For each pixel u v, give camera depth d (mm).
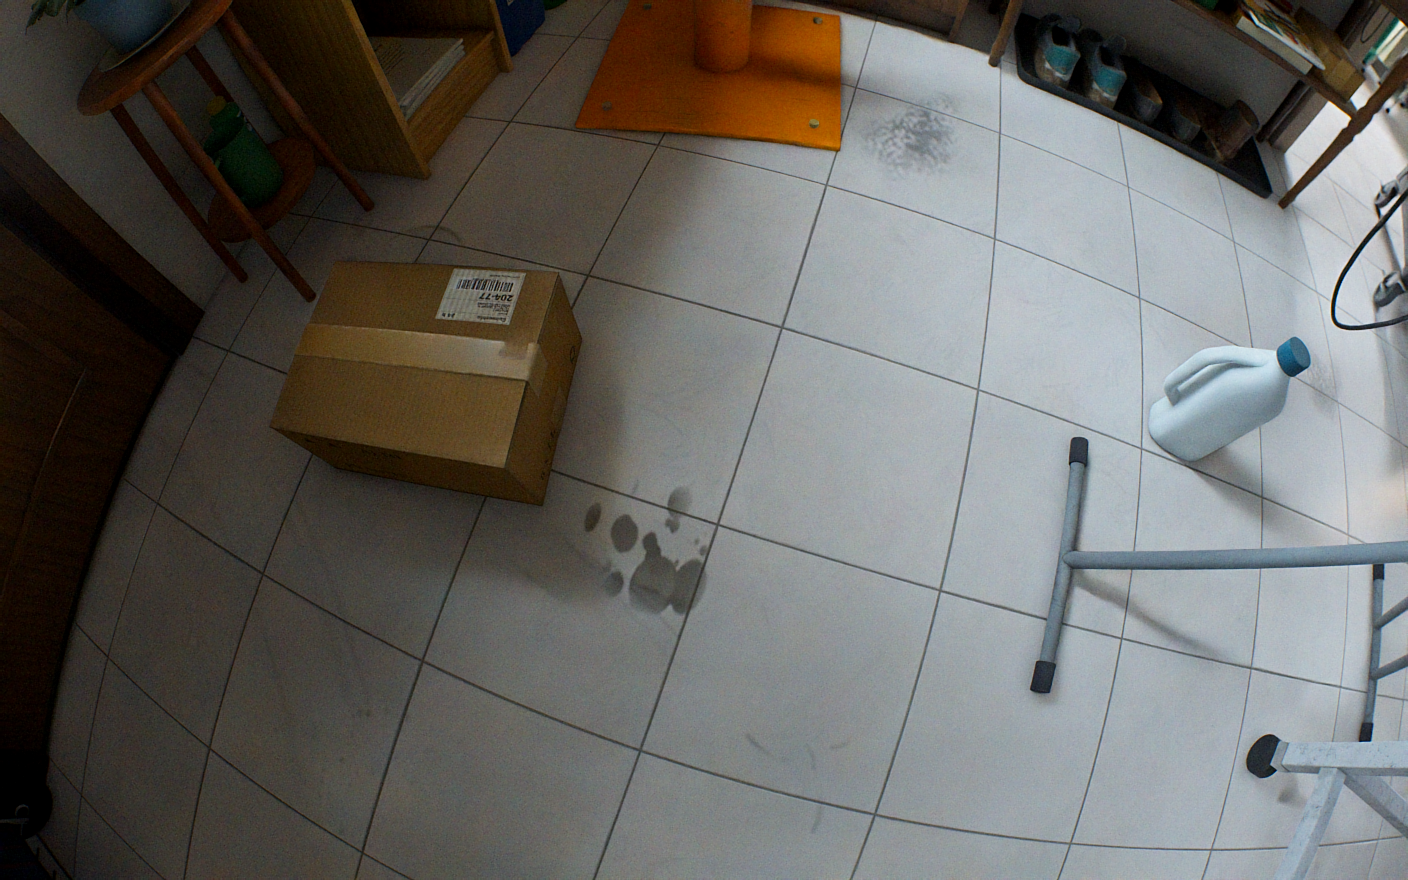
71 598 693
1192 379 738
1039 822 642
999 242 957
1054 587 742
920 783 672
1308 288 964
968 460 822
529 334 694
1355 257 340
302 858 611
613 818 660
